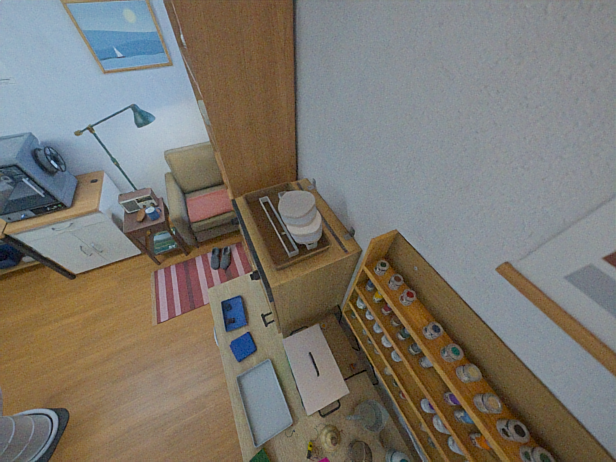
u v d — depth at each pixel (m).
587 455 0.331
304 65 0.712
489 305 0.403
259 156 0.936
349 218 0.775
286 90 0.794
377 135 0.520
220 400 1.660
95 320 2.016
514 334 0.379
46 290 2.192
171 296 2.160
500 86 0.288
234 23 0.610
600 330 0.274
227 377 1.032
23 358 1.819
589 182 0.246
